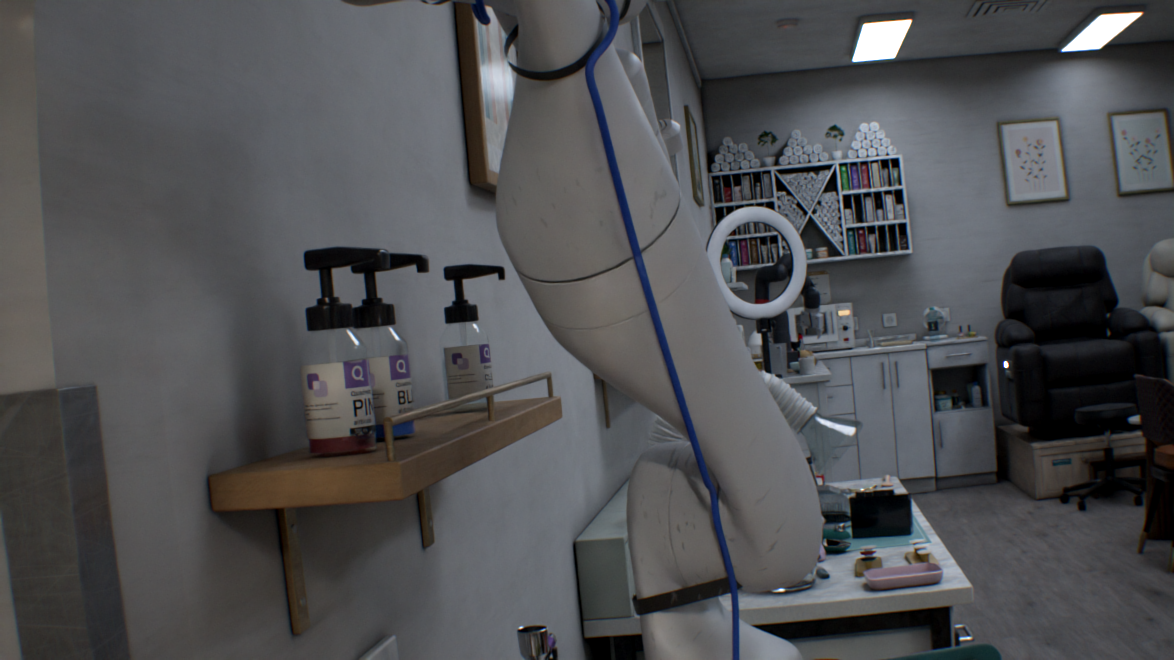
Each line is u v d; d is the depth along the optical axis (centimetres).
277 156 98.0
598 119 61.8
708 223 808.4
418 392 131.1
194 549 77.3
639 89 92.5
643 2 88.6
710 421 73.0
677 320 69.5
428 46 148.0
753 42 783.9
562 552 202.0
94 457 66.2
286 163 99.8
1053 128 868.2
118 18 73.1
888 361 829.4
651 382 70.9
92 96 69.5
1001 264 875.3
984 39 822.2
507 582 162.0
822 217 862.0
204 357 81.9
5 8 63.7
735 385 73.7
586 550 211.6
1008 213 874.3
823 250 864.1
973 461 830.9
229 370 85.6
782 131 893.6
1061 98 868.3
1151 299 799.7
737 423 74.2
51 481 63.3
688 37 754.2
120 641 66.4
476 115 162.3
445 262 147.2
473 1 72.4
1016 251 873.8
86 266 67.6
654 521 80.6
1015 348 756.3
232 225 88.3
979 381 866.3
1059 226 869.7
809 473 82.2
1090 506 701.7
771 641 83.5
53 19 65.4
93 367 67.4
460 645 136.6
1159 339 742.1
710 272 71.4
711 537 79.0
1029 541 629.3
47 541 63.4
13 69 63.6
